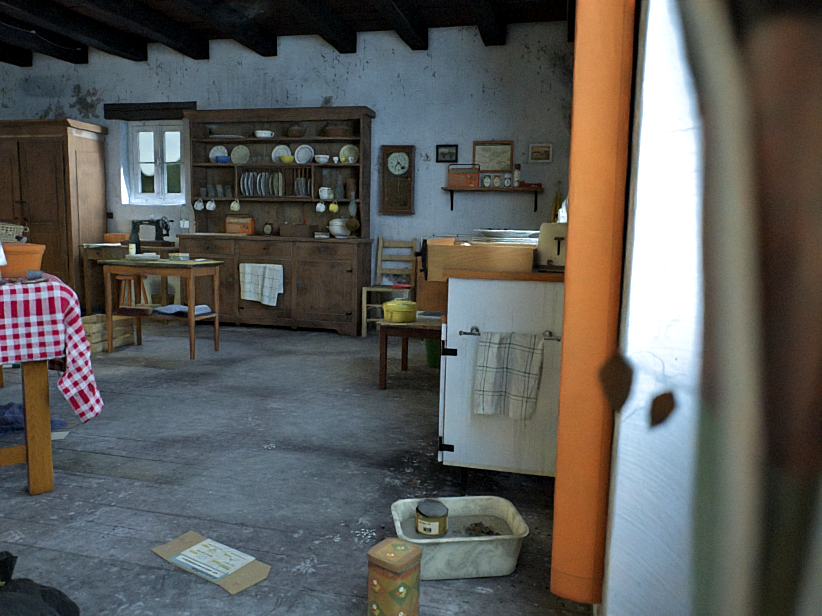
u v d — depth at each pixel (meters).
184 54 6.007
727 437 0.175
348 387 3.858
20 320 2.088
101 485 2.348
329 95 5.903
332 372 4.246
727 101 0.168
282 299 5.787
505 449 2.198
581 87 1.309
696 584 0.237
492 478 2.499
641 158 1.178
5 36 5.515
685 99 1.147
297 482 2.414
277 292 5.715
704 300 0.223
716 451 0.210
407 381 4.045
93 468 2.511
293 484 2.394
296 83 5.965
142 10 5.169
